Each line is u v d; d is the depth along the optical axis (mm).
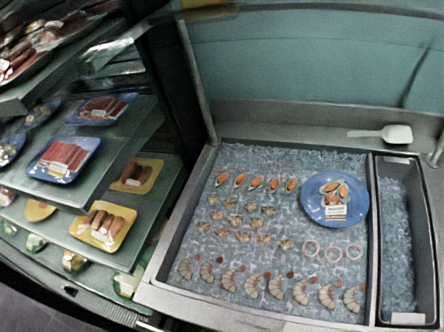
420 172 636
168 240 650
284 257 616
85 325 1326
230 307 510
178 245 688
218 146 898
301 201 676
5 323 1361
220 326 488
